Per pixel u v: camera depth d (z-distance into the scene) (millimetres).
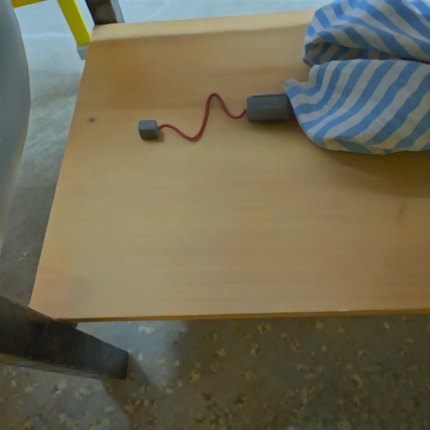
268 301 318
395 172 368
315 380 469
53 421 469
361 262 328
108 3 487
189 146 402
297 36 471
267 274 329
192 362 489
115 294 330
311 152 386
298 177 373
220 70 452
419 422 440
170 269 338
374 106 358
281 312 313
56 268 346
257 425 451
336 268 327
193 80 448
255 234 348
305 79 435
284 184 371
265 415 455
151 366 491
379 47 382
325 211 354
